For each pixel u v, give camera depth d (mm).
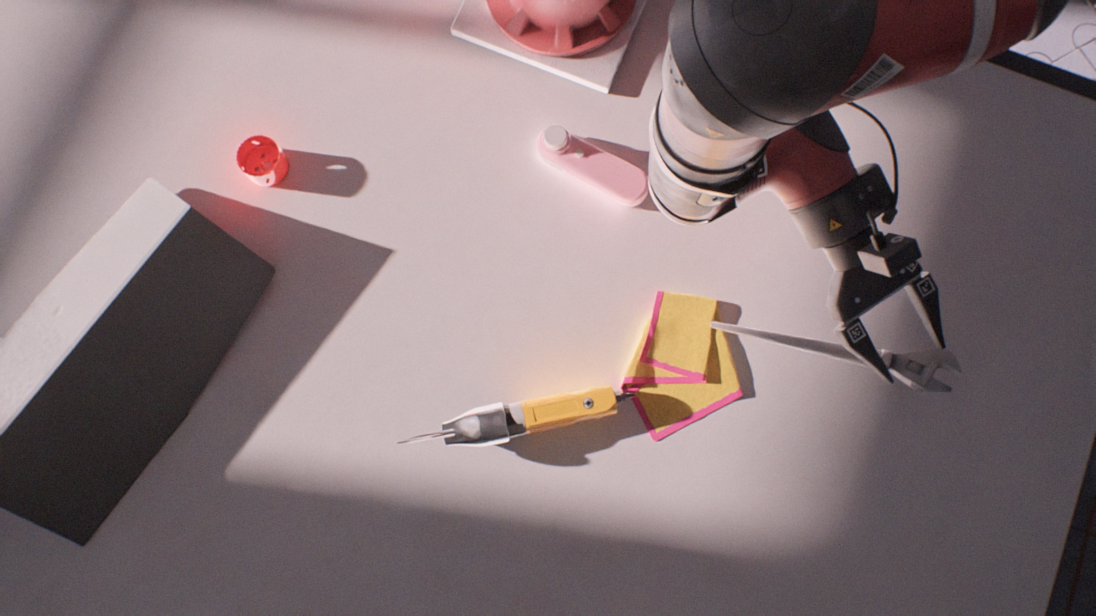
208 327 1026
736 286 1067
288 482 1020
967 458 1025
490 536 1007
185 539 1007
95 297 989
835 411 1036
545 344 1053
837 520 1011
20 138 1106
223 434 1031
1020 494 1017
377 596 994
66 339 973
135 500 1016
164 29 1137
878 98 1117
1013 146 1104
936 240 1079
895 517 1011
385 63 1127
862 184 886
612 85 1121
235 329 1042
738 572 999
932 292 930
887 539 1006
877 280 914
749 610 991
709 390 1039
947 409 1037
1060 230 1081
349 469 1023
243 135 1107
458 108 1115
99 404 984
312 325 1058
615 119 1111
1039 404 1038
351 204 1089
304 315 1060
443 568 1000
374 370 1046
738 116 494
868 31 457
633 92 1119
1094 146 1104
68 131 1108
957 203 1089
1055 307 1062
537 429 997
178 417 1027
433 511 1013
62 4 1144
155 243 985
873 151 1103
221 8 1143
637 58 1129
